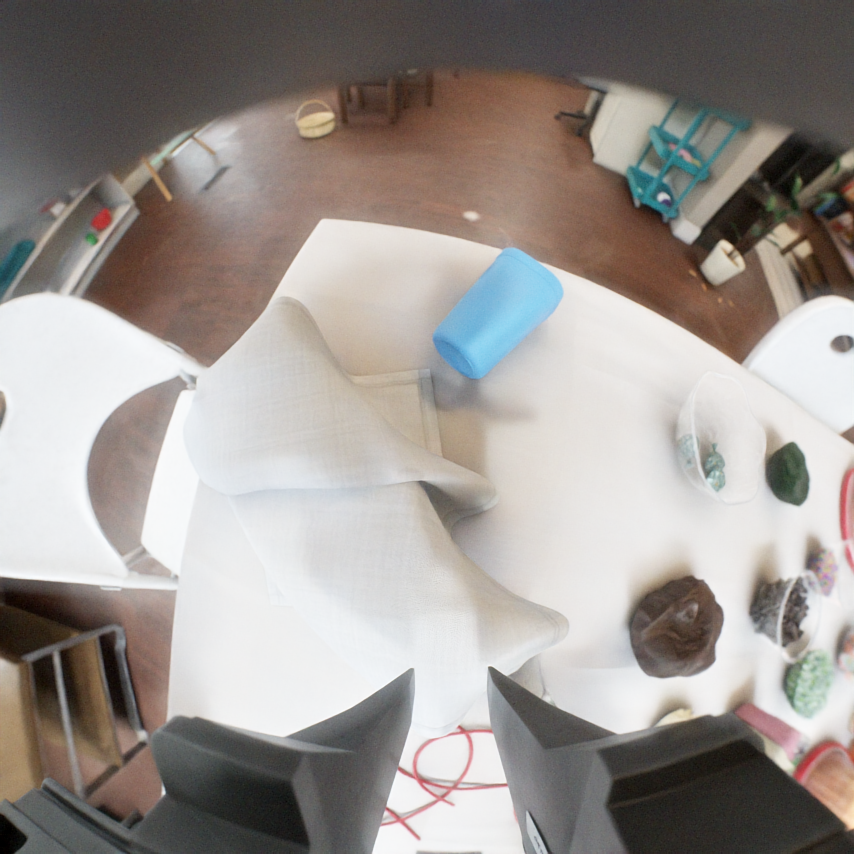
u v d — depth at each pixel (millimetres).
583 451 255
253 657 208
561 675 212
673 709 196
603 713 200
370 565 135
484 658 106
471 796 178
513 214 1251
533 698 64
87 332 309
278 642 213
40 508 271
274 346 163
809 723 174
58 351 277
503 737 62
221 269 1150
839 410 352
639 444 258
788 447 226
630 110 1008
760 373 387
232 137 1481
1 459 220
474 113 1543
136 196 1353
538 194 1305
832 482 257
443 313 278
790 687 177
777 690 191
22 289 883
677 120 931
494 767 188
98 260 1161
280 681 204
